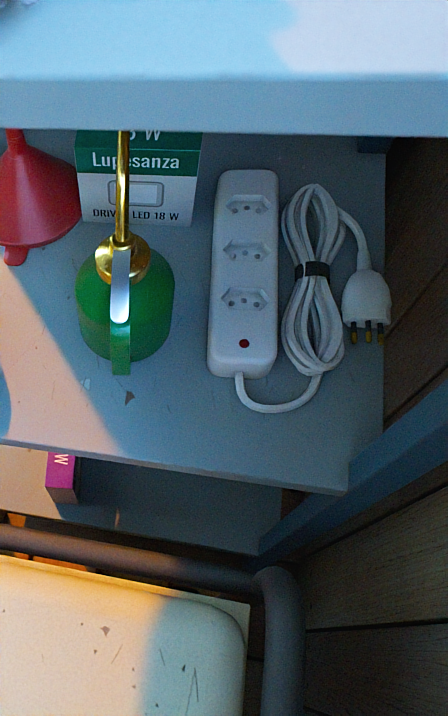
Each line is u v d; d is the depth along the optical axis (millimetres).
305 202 546
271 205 537
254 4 169
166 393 529
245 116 172
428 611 489
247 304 515
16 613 472
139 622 455
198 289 559
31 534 557
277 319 501
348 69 155
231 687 433
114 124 185
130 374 509
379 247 541
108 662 448
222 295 513
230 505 848
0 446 943
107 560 536
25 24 183
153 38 171
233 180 552
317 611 795
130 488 882
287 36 162
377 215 552
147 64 168
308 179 579
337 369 509
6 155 573
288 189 579
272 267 514
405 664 519
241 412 511
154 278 473
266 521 832
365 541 653
